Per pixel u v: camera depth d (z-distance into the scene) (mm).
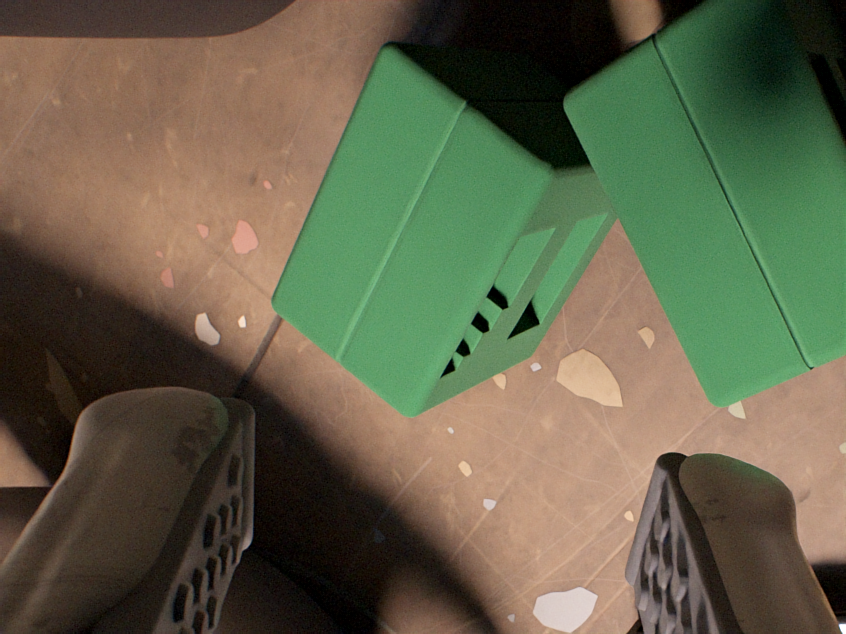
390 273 163
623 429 214
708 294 145
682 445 210
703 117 137
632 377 209
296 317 173
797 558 86
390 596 254
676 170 140
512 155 149
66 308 261
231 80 220
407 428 234
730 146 137
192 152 230
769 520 89
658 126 139
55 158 245
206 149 228
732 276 143
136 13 169
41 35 168
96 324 259
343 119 213
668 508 92
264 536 263
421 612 252
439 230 157
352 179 160
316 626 248
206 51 219
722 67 134
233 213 232
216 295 242
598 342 209
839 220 135
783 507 91
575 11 187
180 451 78
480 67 166
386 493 243
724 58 133
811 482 202
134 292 251
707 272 144
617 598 229
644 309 203
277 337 239
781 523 90
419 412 173
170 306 248
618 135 142
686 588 84
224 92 221
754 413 202
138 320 254
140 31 180
